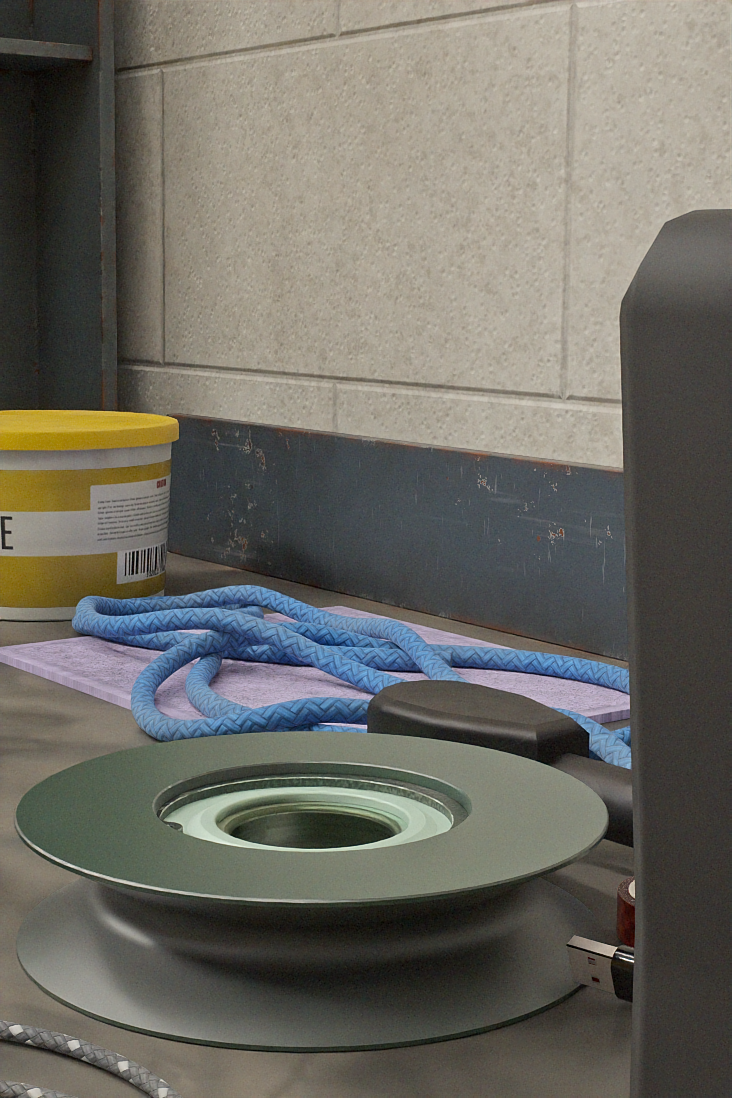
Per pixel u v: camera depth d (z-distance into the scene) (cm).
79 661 84.1
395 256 107.1
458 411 103.7
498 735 58.4
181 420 117.4
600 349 94.3
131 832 47.5
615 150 92.4
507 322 99.8
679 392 15.0
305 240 114.1
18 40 121.3
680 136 88.9
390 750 56.0
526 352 98.8
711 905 15.7
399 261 106.8
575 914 50.9
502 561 93.8
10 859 57.0
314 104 112.2
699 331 14.7
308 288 114.2
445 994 44.8
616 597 87.5
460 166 101.9
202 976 44.9
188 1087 41.2
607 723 75.3
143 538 98.0
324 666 79.1
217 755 55.2
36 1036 42.9
